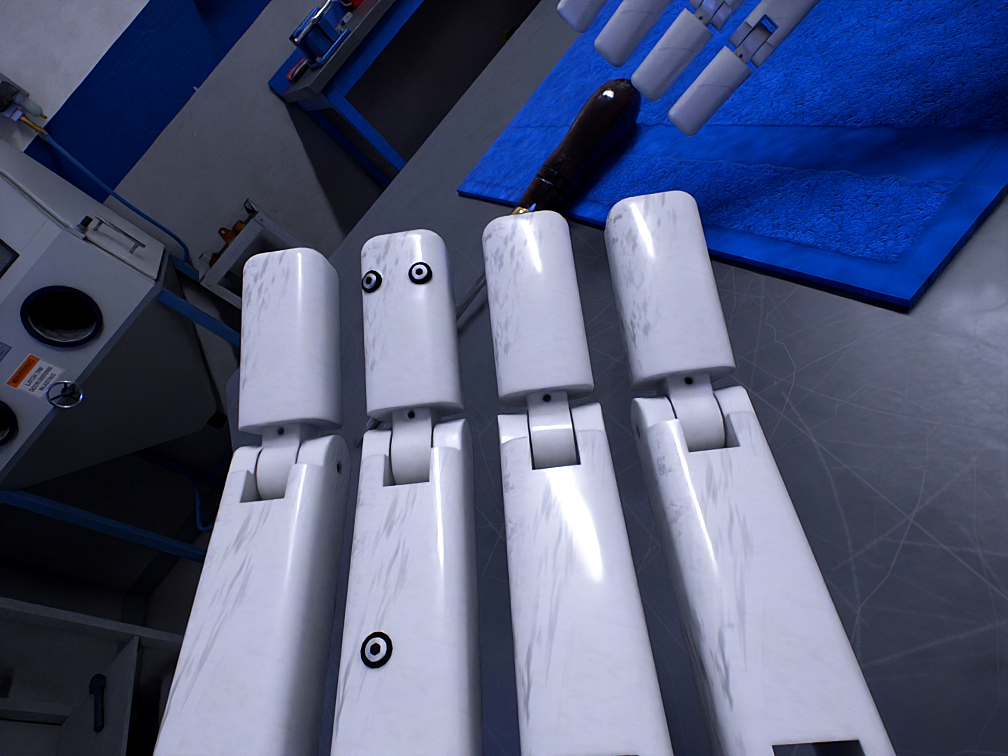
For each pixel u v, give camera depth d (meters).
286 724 0.056
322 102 1.684
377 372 0.076
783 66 0.247
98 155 1.820
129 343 1.557
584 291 0.259
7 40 1.618
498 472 0.231
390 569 0.063
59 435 1.568
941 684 0.113
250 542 0.067
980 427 0.132
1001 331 0.140
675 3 0.352
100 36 1.712
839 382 0.159
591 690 0.053
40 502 1.595
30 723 1.745
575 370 0.073
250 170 2.049
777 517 0.060
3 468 1.511
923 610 0.121
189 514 2.449
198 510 2.132
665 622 0.155
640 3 0.191
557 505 0.064
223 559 0.066
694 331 0.072
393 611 0.060
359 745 0.053
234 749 0.054
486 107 0.496
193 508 2.448
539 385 0.073
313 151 2.128
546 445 0.072
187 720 0.056
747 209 0.214
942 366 0.144
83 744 1.620
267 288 0.082
